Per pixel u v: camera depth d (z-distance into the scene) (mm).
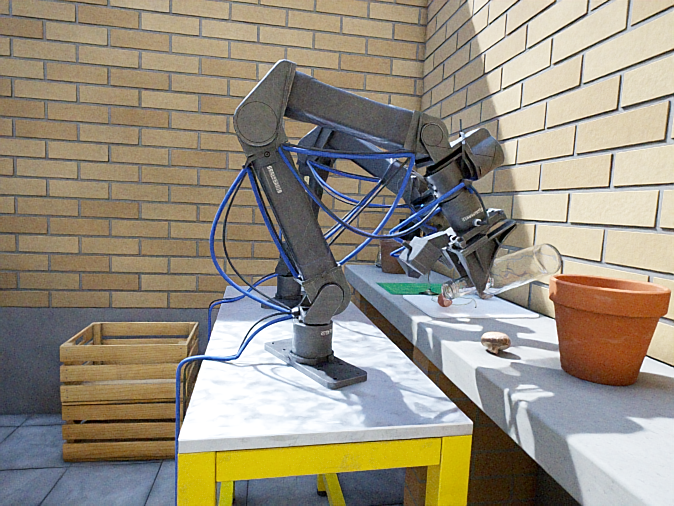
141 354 1490
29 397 1812
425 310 1023
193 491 457
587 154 931
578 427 493
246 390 574
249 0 1791
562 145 1007
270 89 587
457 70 1592
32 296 1773
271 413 514
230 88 1815
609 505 410
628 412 538
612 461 427
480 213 684
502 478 1044
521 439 552
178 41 1763
